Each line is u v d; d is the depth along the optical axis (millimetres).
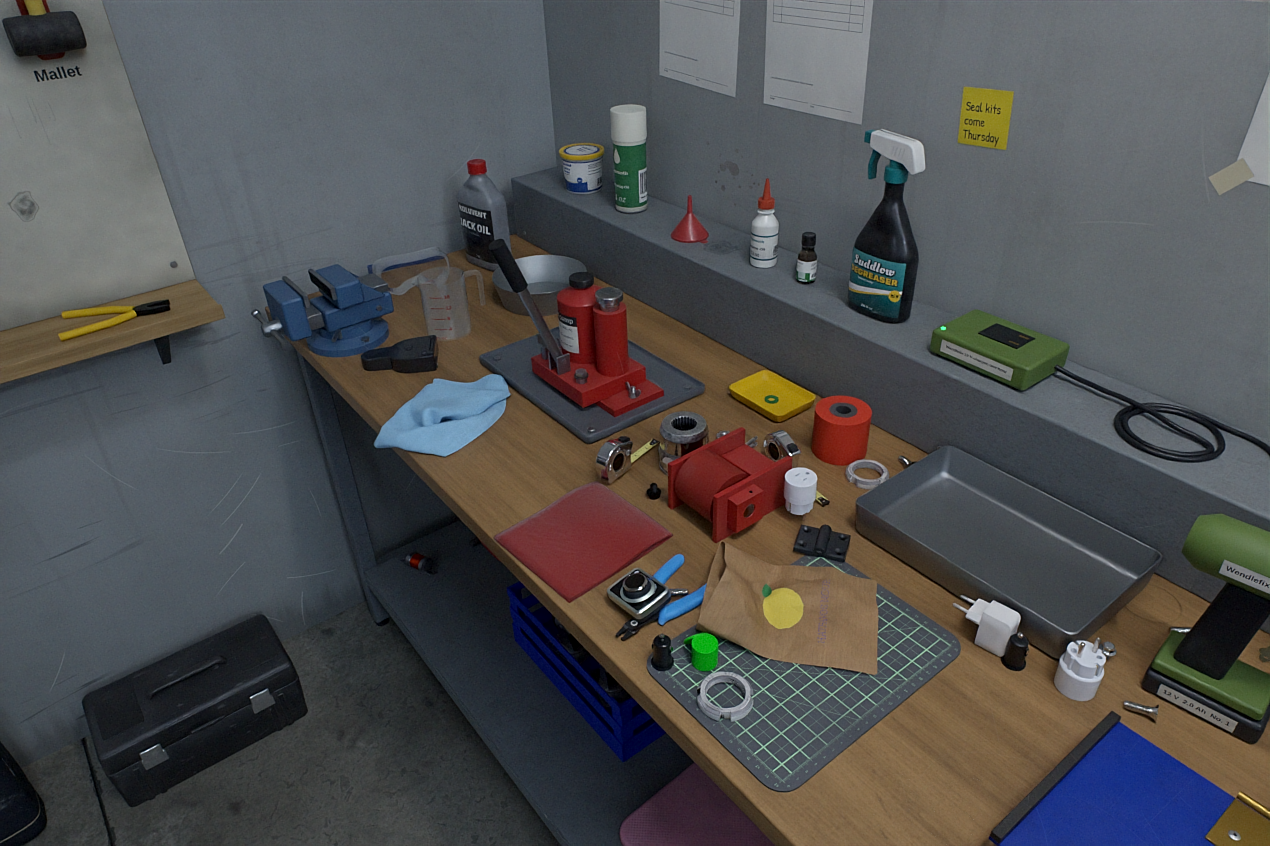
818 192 1487
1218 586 999
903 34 1252
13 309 1539
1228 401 1080
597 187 1871
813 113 1433
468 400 1395
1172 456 1012
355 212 1864
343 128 1774
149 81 1535
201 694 1862
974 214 1266
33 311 1559
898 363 1260
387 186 1883
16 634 1802
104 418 1728
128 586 1907
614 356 1378
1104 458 1055
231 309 1790
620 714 1587
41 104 1441
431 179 1939
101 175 1535
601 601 1051
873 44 1297
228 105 1628
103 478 1776
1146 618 1000
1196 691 880
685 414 1255
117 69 1484
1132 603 1020
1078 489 1099
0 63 1386
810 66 1403
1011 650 936
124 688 1880
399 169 1884
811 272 1437
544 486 1245
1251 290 1015
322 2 1652
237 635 1998
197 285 1682
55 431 1683
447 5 1798
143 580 1923
